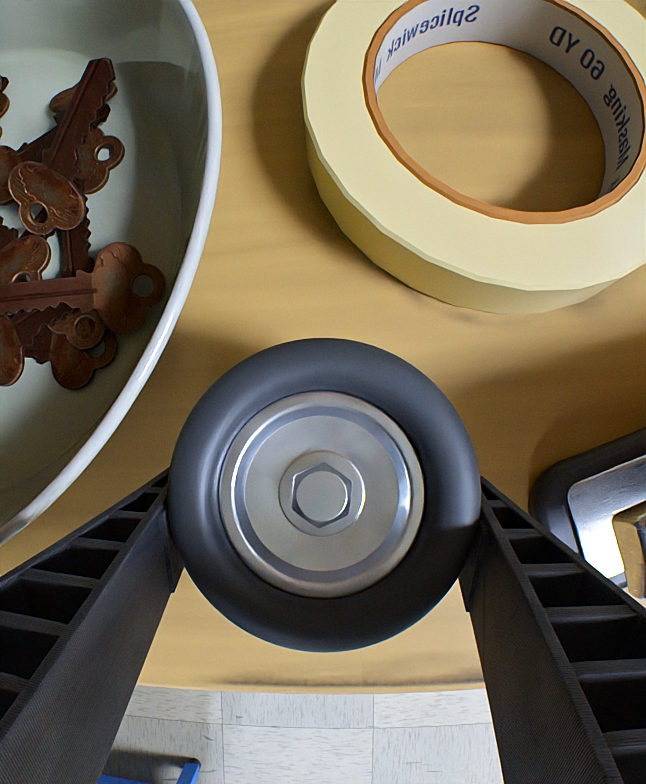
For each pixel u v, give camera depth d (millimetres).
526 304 120
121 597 78
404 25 128
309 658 130
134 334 147
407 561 88
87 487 148
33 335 143
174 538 95
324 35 127
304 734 906
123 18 136
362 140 121
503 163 135
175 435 145
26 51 169
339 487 91
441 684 122
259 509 100
